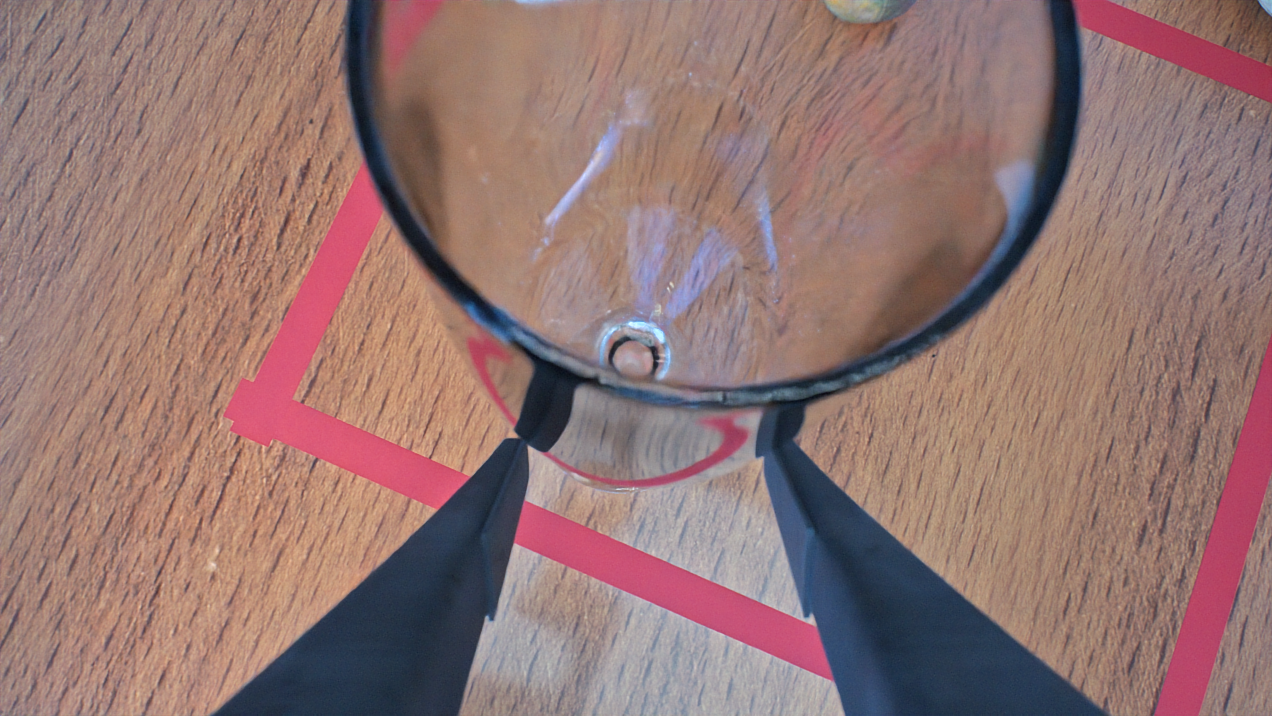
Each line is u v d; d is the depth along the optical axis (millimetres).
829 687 554
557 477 565
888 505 573
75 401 557
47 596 538
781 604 560
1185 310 604
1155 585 574
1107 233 610
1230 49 636
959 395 587
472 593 108
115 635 537
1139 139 622
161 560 545
